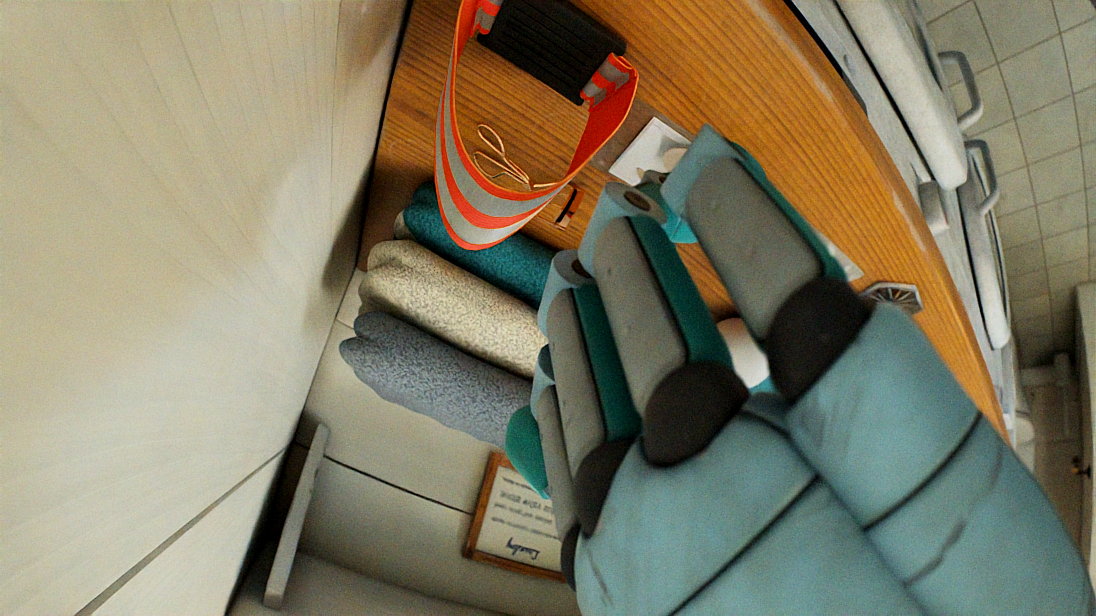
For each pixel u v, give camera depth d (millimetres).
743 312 65
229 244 130
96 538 75
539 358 136
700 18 187
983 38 644
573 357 102
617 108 214
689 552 58
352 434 691
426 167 388
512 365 415
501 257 403
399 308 379
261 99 109
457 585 729
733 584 52
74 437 61
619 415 88
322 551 634
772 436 55
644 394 74
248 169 122
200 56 68
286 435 521
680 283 82
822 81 189
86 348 61
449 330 382
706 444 61
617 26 209
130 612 103
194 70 69
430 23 240
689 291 81
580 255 112
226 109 91
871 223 252
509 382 394
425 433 749
